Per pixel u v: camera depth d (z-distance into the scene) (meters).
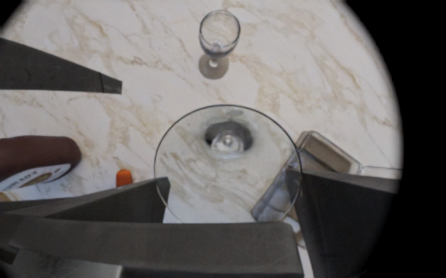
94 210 0.060
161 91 0.316
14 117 0.346
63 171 0.304
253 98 0.304
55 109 0.336
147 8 0.308
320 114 0.295
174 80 0.313
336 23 0.280
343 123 0.293
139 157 0.328
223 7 0.296
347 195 0.053
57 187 0.347
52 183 0.348
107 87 0.081
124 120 0.326
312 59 0.290
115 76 0.321
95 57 0.322
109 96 0.325
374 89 0.282
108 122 0.329
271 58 0.296
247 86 0.303
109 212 0.068
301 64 0.292
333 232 0.061
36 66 0.050
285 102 0.300
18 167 0.208
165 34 0.309
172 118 0.318
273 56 0.296
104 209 0.065
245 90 0.304
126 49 0.316
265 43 0.295
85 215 0.056
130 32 0.313
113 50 0.318
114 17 0.314
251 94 0.304
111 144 0.331
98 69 0.323
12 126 0.348
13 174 0.208
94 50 0.321
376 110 0.284
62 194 0.348
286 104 0.300
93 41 0.320
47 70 0.054
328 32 0.283
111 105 0.326
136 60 0.316
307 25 0.286
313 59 0.290
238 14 0.295
